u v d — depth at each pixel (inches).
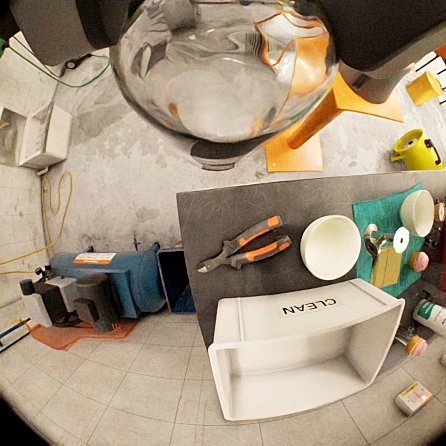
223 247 13.20
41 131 38.99
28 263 33.17
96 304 21.24
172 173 48.25
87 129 46.27
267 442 6.85
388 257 14.32
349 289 12.52
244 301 12.93
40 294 16.04
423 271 15.19
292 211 14.09
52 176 45.03
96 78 46.26
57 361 11.92
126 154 47.36
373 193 14.62
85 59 45.54
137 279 29.25
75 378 10.66
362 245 14.44
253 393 10.78
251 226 13.88
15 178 30.69
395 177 14.86
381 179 14.71
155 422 8.62
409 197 12.88
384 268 14.33
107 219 46.80
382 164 52.52
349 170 51.51
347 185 14.43
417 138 44.05
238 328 9.50
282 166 49.63
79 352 16.84
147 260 33.28
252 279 13.86
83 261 30.73
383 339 9.29
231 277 13.76
